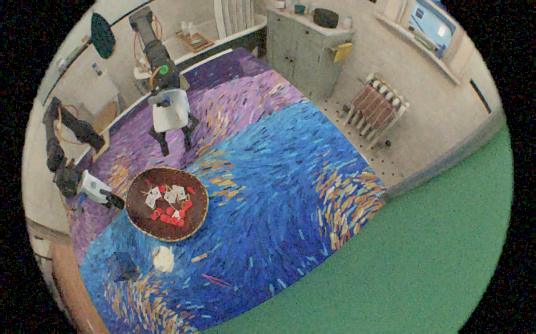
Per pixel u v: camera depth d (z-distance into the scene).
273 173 0.555
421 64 0.675
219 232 0.498
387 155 1.520
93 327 0.735
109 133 0.628
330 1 0.853
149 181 0.531
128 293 0.408
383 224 0.371
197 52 1.199
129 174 0.558
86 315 0.791
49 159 0.173
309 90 1.477
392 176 1.448
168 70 0.319
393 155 1.446
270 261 0.471
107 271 0.426
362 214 0.510
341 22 0.967
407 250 0.193
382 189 0.535
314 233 0.495
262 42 2.009
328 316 0.190
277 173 0.555
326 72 1.292
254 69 0.717
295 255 0.476
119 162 0.576
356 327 0.129
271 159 0.570
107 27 0.669
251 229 0.501
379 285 0.177
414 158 1.215
